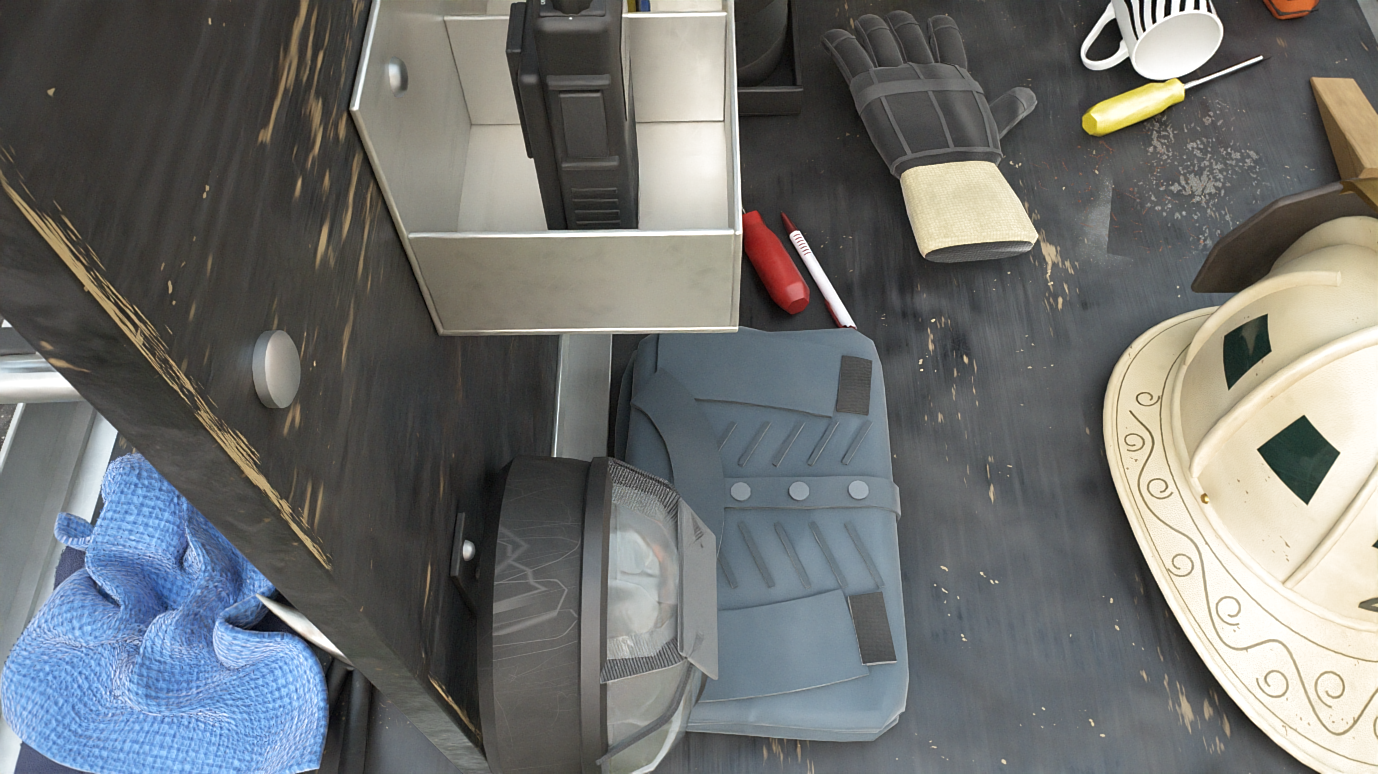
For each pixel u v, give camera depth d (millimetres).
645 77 474
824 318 878
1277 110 985
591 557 470
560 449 802
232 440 248
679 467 741
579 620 465
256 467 263
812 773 697
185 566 741
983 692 722
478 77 474
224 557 727
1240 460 696
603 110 373
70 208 186
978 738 706
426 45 419
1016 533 779
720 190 477
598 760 491
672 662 481
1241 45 1029
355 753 692
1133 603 751
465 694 490
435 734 490
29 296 191
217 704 684
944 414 830
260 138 267
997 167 903
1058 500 792
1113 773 694
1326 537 655
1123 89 1002
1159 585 727
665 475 744
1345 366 638
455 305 425
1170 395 789
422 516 418
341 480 325
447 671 456
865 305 884
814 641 683
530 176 483
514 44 375
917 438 820
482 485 534
